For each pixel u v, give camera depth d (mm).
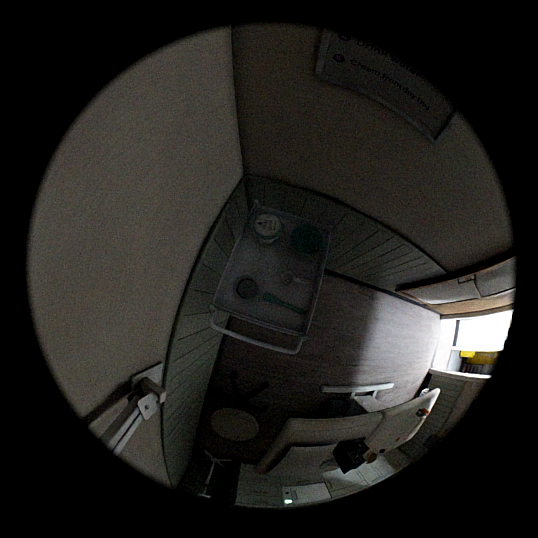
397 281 908
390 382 995
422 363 1024
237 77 134
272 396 994
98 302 108
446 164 113
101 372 81
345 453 217
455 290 488
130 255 170
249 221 558
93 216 80
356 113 170
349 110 171
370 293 1298
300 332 430
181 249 322
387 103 95
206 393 904
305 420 432
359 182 372
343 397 981
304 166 402
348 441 311
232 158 377
